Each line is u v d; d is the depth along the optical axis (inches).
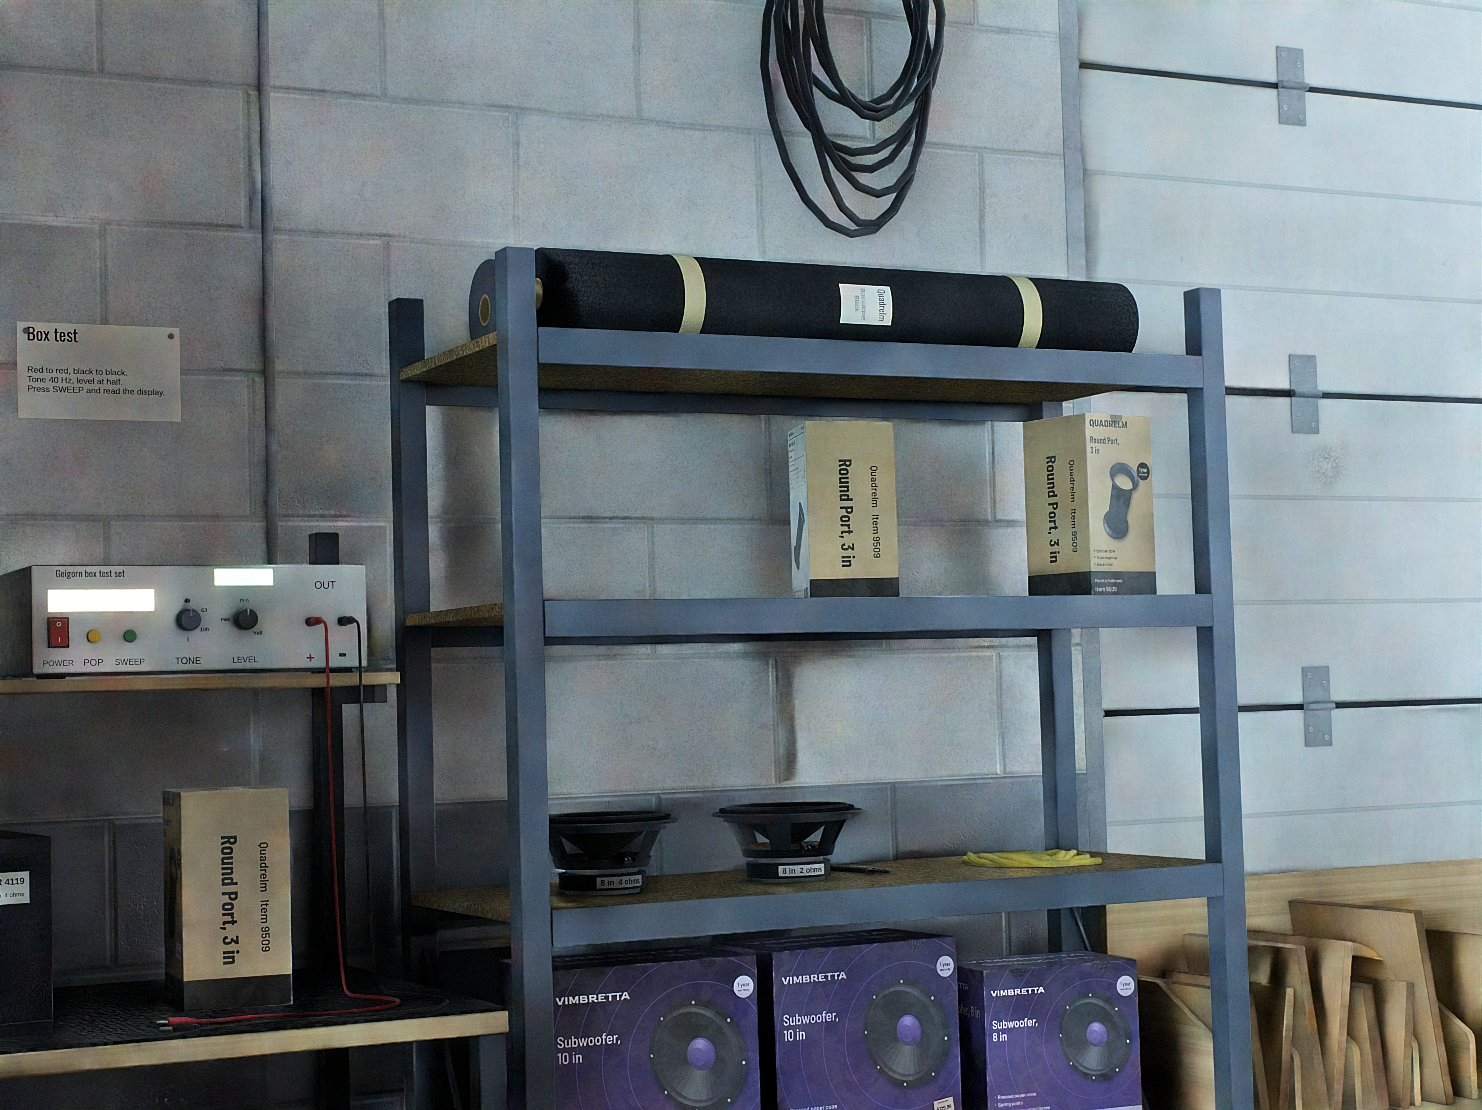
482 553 143.71
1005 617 133.91
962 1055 139.77
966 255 159.76
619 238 148.88
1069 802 154.29
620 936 122.73
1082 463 139.40
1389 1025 151.60
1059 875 134.40
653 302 128.56
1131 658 166.86
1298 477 174.14
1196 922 159.01
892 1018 134.48
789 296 132.26
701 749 149.16
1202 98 172.49
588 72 148.66
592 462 147.17
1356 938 155.89
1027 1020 138.09
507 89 146.25
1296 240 175.40
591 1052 125.77
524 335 122.51
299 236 140.02
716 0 152.83
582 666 146.06
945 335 137.20
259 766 137.09
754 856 134.84
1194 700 168.95
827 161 151.88
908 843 155.11
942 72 159.83
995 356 134.67
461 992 141.47
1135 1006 140.61
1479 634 180.64
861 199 156.54
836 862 152.76
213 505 136.86
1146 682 167.28
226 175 138.37
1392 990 151.69
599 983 126.16
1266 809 171.08
